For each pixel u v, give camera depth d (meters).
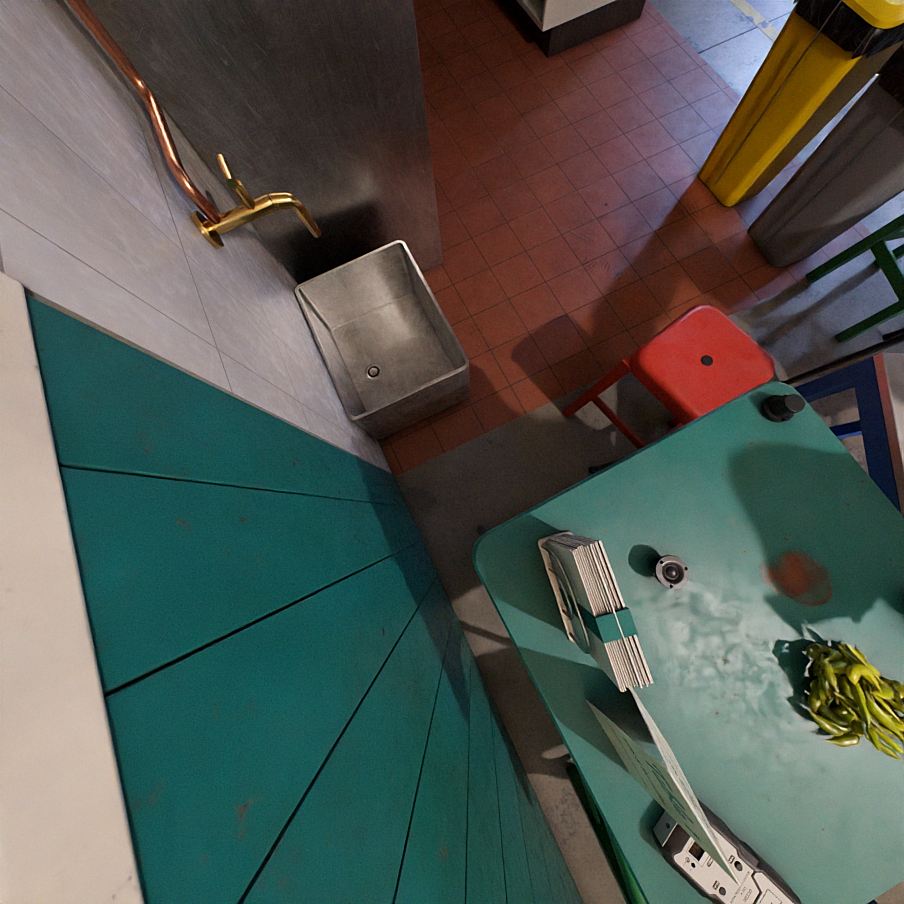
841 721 0.349
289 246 1.014
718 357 0.743
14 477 0.155
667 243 1.323
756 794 0.354
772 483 0.420
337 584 0.417
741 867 0.321
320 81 0.716
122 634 0.173
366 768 0.308
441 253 1.314
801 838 0.344
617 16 1.548
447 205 1.427
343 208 0.983
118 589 0.181
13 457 0.159
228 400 0.374
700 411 0.715
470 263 1.358
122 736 0.155
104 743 0.143
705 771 0.361
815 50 0.930
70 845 0.122
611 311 1.274
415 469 1.188
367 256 1.036
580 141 1.457
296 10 0.616
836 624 0.383
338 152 0.849
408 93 0.803
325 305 1.140
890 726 0.331
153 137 0.537
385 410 0.951
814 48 0.930
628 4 1.524
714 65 1.503
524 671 1.031
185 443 0.280
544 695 0.385
